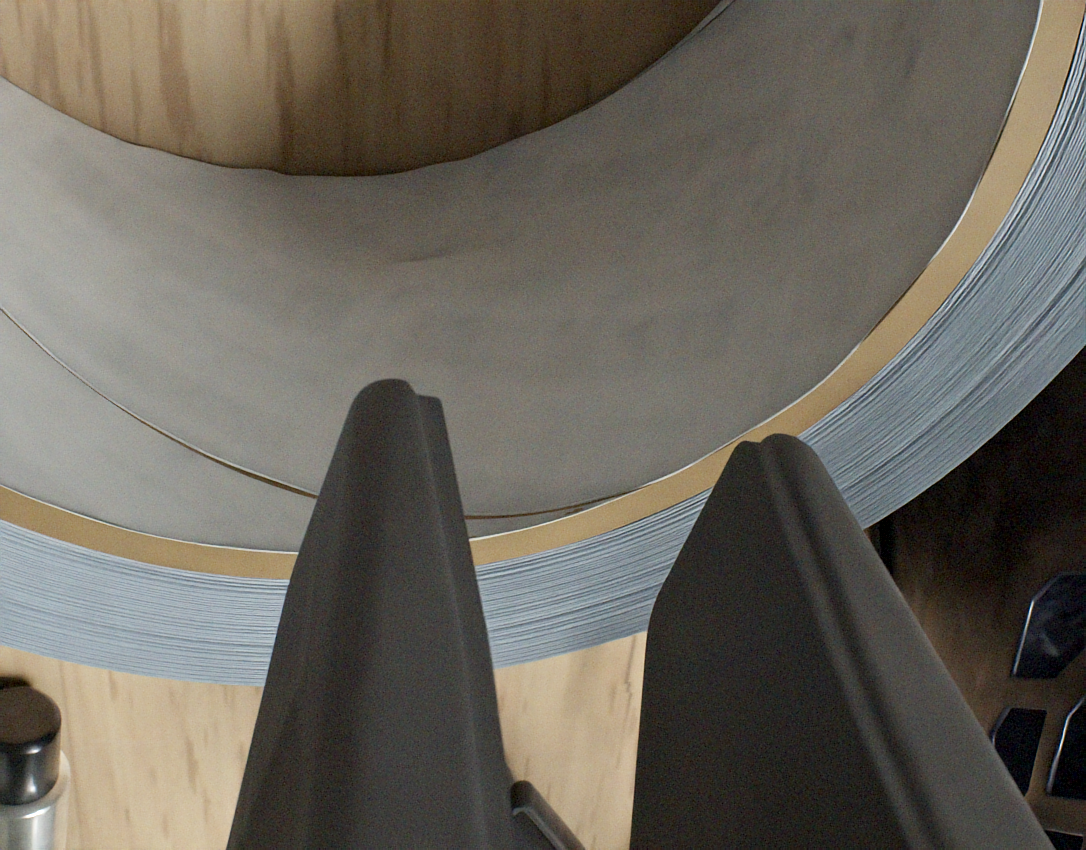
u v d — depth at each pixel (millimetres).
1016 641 175
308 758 63
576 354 153
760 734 76
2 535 137
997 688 176
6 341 143
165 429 147
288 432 150
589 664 227
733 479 81
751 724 76
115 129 169
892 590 75
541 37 168
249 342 157
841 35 148
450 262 165
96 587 142
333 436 151
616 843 253
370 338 159
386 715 62
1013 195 127
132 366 150
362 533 68
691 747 81
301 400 153
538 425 149
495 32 167
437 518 69
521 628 151
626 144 167
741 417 140
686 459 141
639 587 149
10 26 161
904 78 138
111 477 141
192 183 169
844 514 77
